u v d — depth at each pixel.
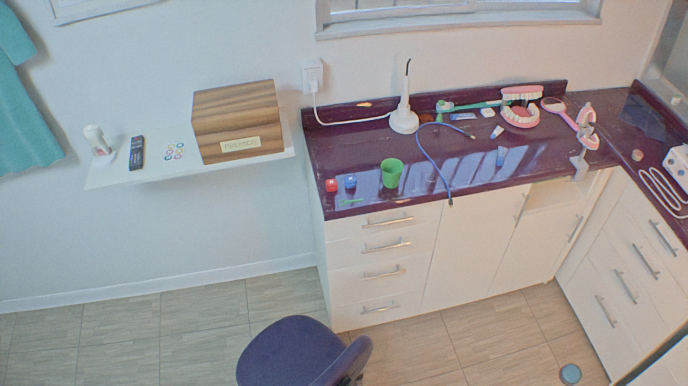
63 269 1.858
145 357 1.868
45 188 1.515
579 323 1.989
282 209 1.923
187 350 1.907
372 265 1.599
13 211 1.544
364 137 1.552
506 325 2.003
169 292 2.123
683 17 1.583
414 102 1.631
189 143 1.412
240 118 1.247
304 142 1.605
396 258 1.604
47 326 1.937
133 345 1.907
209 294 2.124
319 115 1.574
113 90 1.327
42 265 1.804
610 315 1.698
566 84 1.734
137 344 1.912
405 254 1.599
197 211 1.810
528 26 1.530
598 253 1.746
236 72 1.409
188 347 1.918
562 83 1.725
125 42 1.226
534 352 1.897
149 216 1.762
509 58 1.620
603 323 1.751
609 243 1.665
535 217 1.644
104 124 1.405
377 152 1.496
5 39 1.016
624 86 1.869
